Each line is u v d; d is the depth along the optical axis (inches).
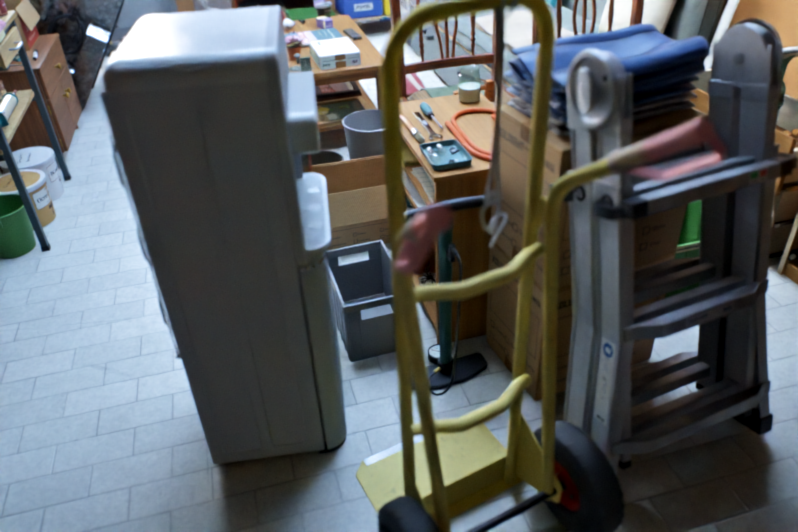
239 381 60.61
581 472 53.51
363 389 74.76
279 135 47.84
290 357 59.81
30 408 74.38
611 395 56.59
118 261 98.32
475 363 76.63
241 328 57.14
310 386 62.02
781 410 69.84
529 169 44.82
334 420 65.41
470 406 72.03
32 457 68.64
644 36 61.93
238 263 53.52
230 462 67.10
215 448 64.96
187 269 53.21
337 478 64.99
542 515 60.75
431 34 155.24
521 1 37.31
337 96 134.17
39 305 90.15
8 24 101.08
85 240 103.60
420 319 84.51
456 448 67.18
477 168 68.61
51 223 108.39
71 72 139.66
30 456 68.76
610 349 55.89
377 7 184.11
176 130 46.71
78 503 63.80
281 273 54.52
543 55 40.18
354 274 85.68
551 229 45.83
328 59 114.95
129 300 90.28
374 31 193.05
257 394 61.70
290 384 61.65
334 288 76.88
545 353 50.43
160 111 45.75
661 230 65.85
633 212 48.74
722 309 55.71
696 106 95.50
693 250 81.71
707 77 107.63
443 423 50.73
